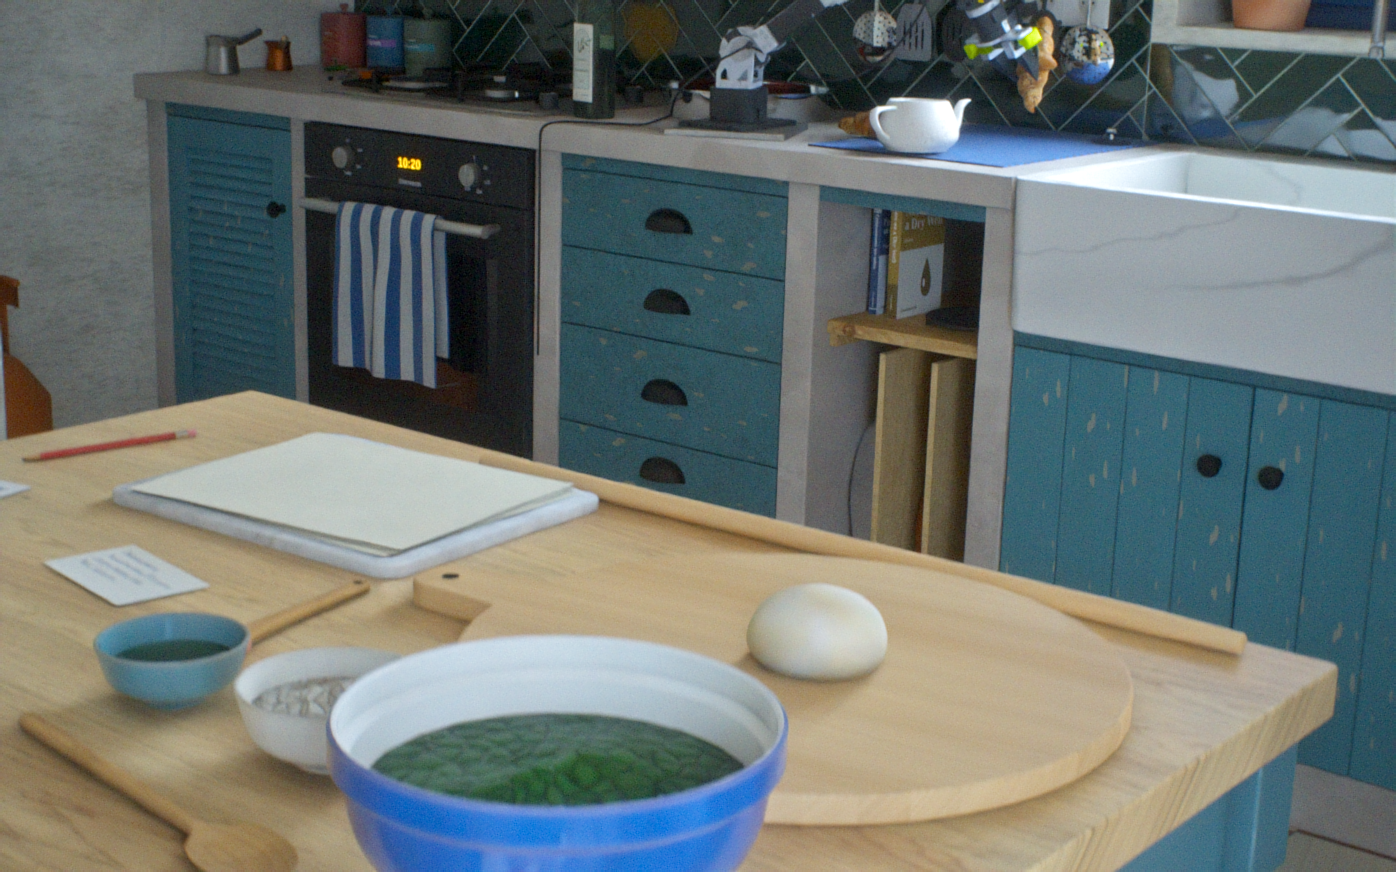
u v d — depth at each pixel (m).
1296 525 2.902
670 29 4.186
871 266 3.433
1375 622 2.854
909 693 1.348
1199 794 1.317
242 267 4.280
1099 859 1.215
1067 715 1.318
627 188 3.568
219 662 1.318
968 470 3.413
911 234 3.401
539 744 1.100
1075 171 3.132
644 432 3.643
